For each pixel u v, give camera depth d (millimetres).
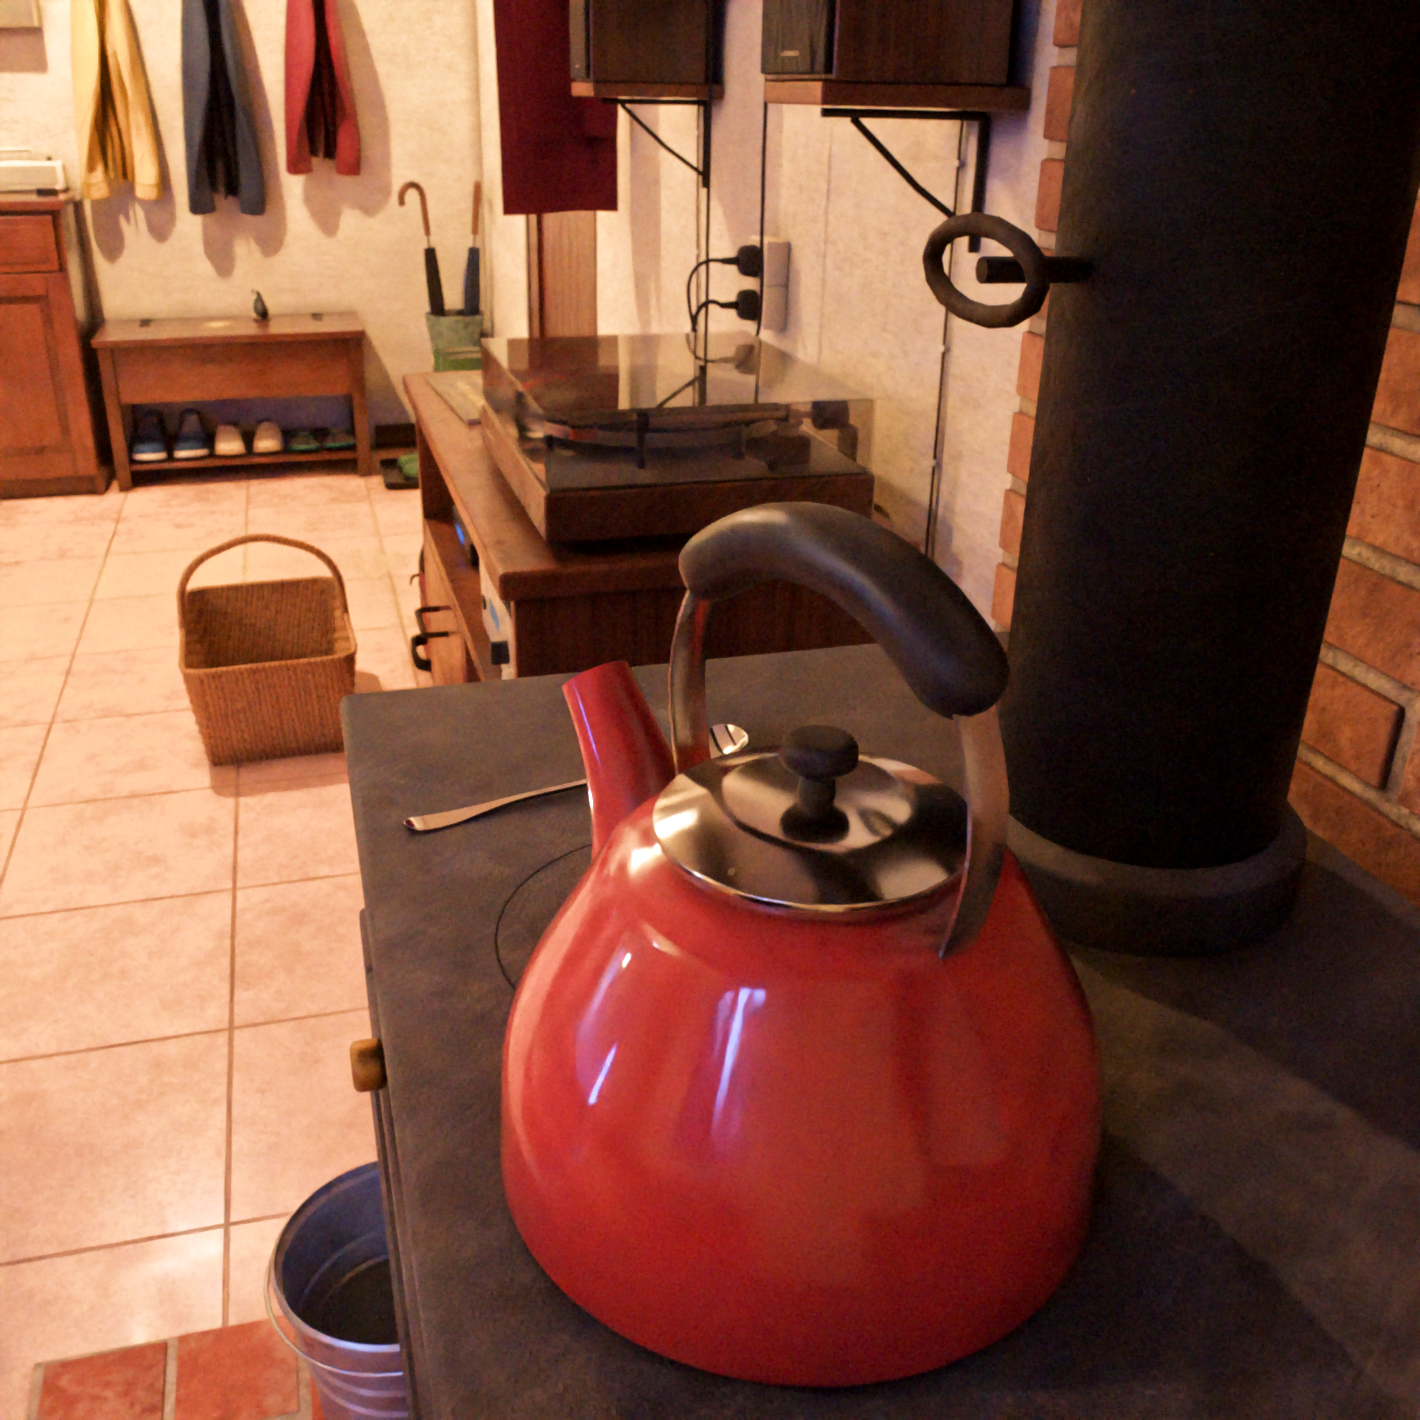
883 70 1137
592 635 1331
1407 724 782
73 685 2766
